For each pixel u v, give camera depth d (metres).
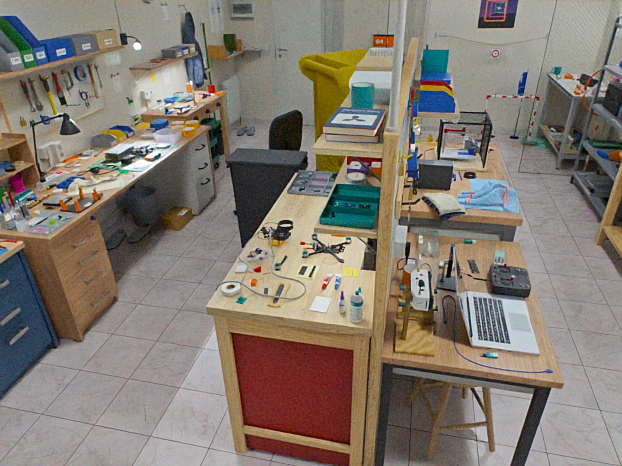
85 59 3.589
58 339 2.830
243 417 2.035
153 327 2.908
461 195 2.435
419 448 2.133
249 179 3.371
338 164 4.199
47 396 2.445
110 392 2.459
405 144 1.962
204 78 5.339
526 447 1.722
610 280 3.241
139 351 2.724
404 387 2.447
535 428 1.665
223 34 6.056
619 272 3.323
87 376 2.562
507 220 2.270
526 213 4.153
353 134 1.317
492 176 2.721
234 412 1.988
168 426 2.266
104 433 2.239
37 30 3.148
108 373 2.578
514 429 2.210
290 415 1.955
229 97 6.166
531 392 1.636
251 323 1.704
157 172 4.104
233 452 2.135
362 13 5.796
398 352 1.641
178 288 3.266
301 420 1.955
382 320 1.552
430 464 2.062
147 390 2.466
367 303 1.703
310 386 1.837
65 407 2.379
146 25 4.369
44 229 2.509
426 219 2.371
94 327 2.920
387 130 1.246
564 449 2.113
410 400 2.312
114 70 3.977
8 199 2.870
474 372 1.572
